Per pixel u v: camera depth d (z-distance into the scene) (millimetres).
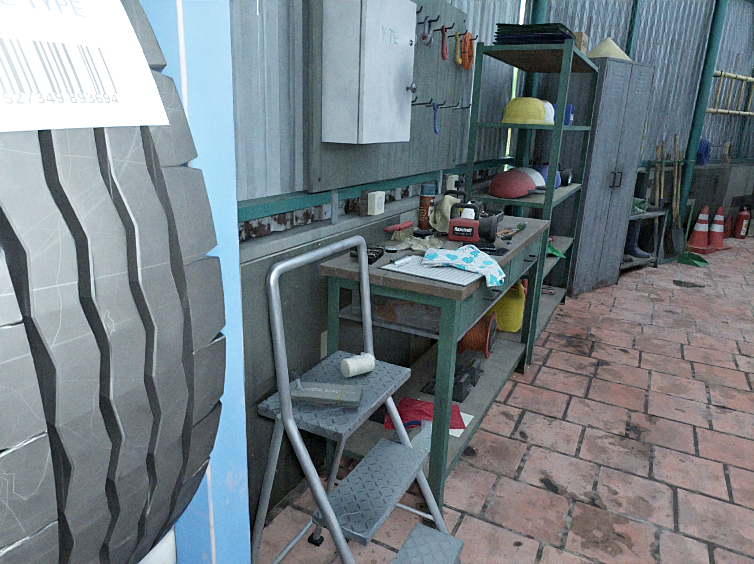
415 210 2549
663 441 2342
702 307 4146
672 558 1704
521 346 2889
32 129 185
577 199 3892
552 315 3849
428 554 1375
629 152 4243
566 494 1982
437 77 2467
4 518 193
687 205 6145
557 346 3309
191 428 275
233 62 1447
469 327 1775
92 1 217
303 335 1843
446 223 2278
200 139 307
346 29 1578
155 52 243
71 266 195
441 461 1740
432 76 2414
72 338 198
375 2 1574
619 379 2905
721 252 6073
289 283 1717
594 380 2884
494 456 2191
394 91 1777
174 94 247
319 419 1127
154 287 228
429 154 2534
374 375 1330
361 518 1172
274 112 1650
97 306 205
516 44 2787
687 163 5753
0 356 178
